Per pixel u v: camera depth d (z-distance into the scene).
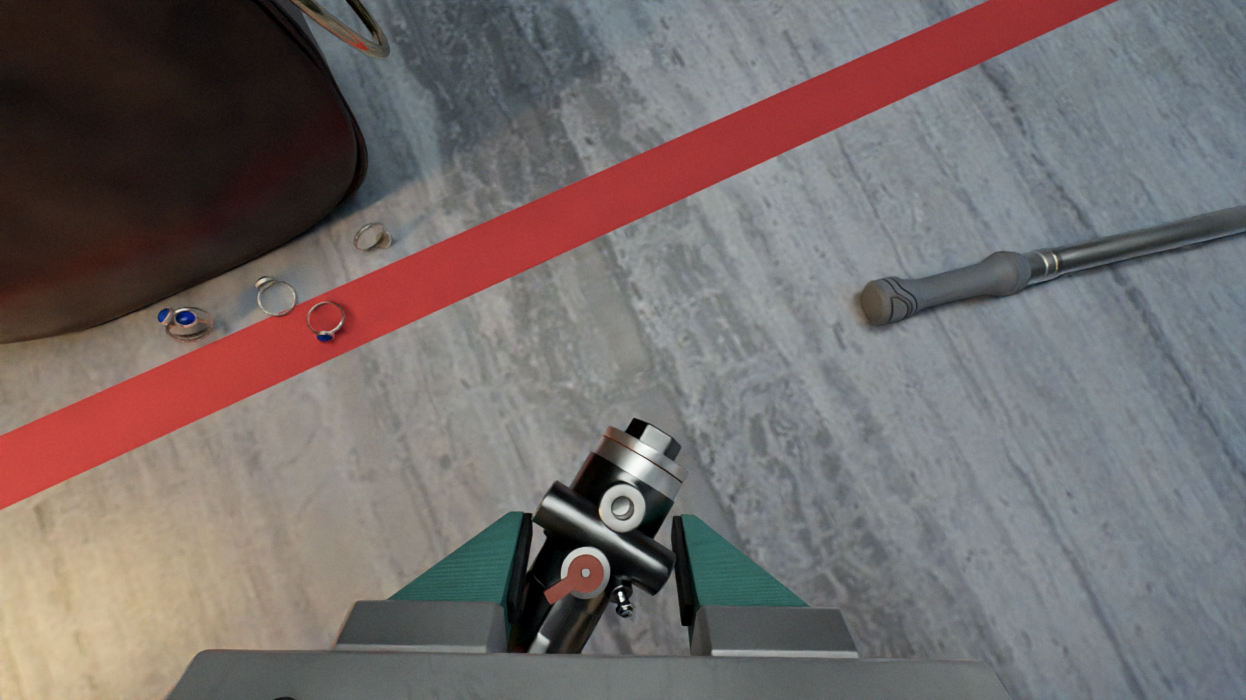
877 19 0.346
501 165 0.317
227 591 0.272
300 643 0.270
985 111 0.339
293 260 0.302
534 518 0.119
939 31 0.347
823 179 0.326
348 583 0.276
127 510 0.276
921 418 0.304
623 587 0.119
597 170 0.320
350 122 0.247
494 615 0.103
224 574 0.274
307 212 0.284
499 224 0.311
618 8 0.338
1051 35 0.350
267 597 0.273
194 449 0.283
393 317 0.299
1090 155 0.337
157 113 0.197
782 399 0.302
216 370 0.290
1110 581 0.294
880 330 0.312
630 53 0.333
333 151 0.255
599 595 0.126
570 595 0.121
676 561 0.130
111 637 0.266
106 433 0.282
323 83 0.221
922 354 0.311
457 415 0.292
